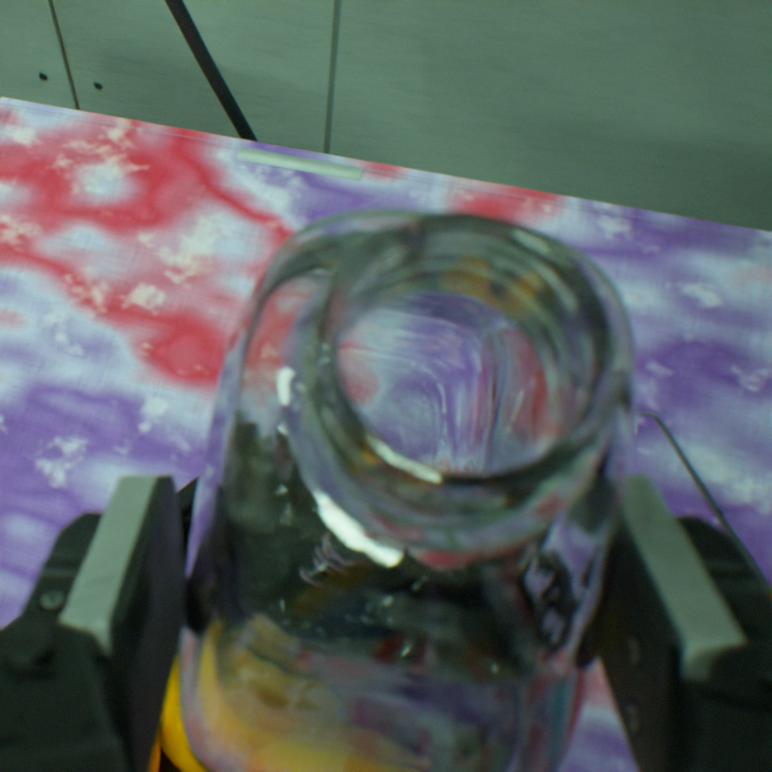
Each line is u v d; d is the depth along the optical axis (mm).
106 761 87
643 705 113
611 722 407
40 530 471
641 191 736
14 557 468
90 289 522
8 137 569
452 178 521
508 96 694
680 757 106
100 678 113
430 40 671
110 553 129
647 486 130
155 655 132
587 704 411
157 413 488
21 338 515
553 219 504
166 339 504
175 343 502
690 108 654
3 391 504
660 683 105
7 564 467
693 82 635
